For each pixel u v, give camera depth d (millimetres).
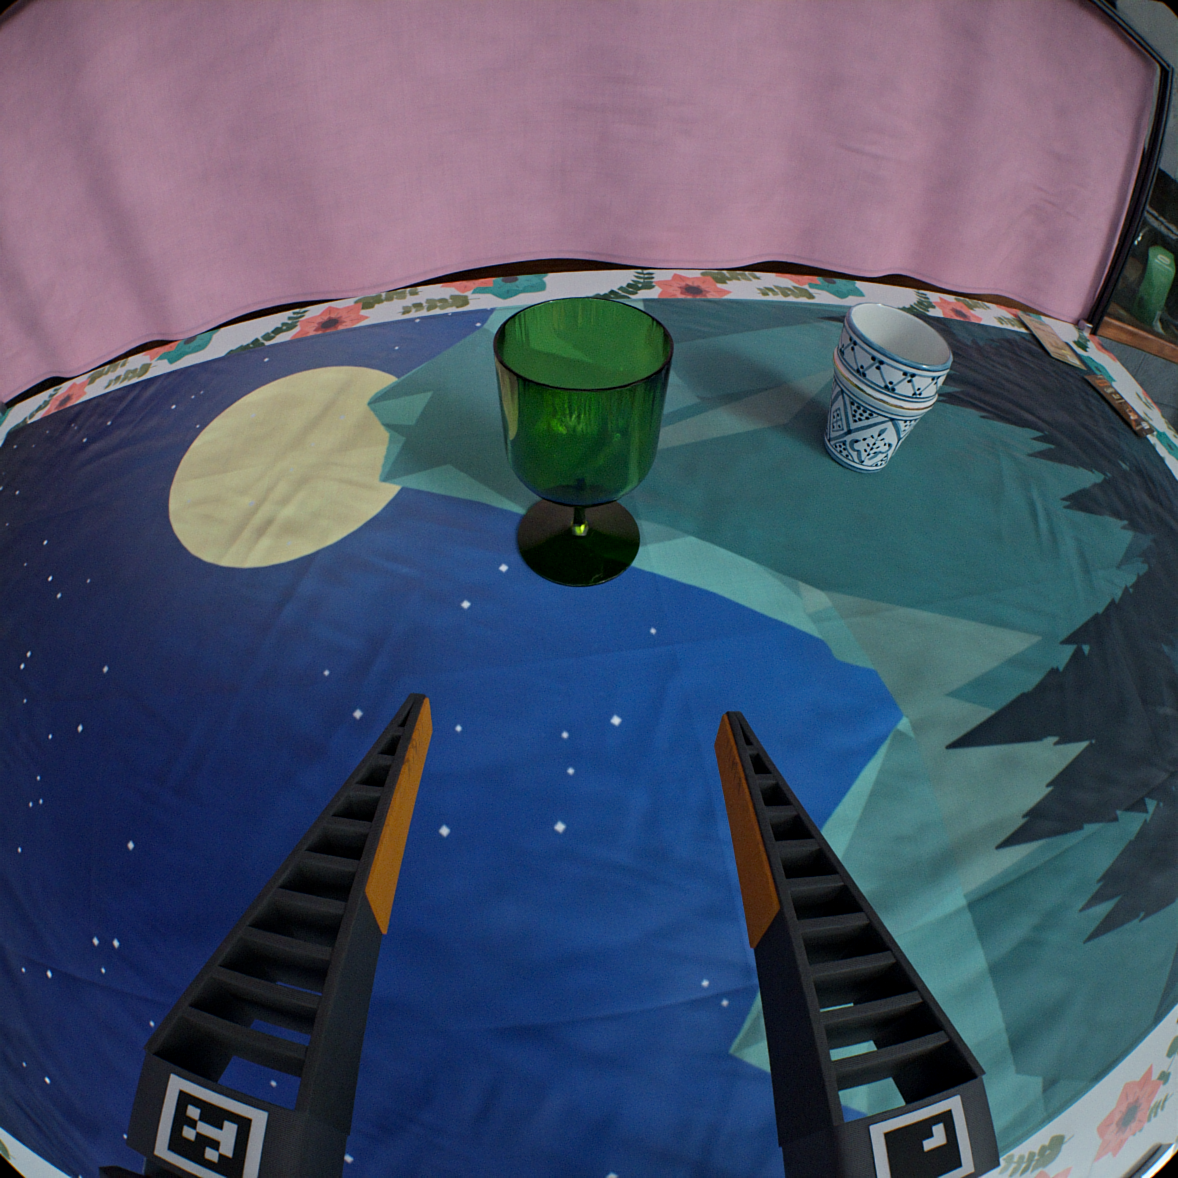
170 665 311
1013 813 269
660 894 256
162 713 293
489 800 280
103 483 402
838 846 267
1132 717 298
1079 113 374
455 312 526
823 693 316
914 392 336
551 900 253
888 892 251
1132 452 481
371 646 326
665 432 431
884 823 272
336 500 387
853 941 99
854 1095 188
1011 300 813
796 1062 76
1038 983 207
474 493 392
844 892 104
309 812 270
